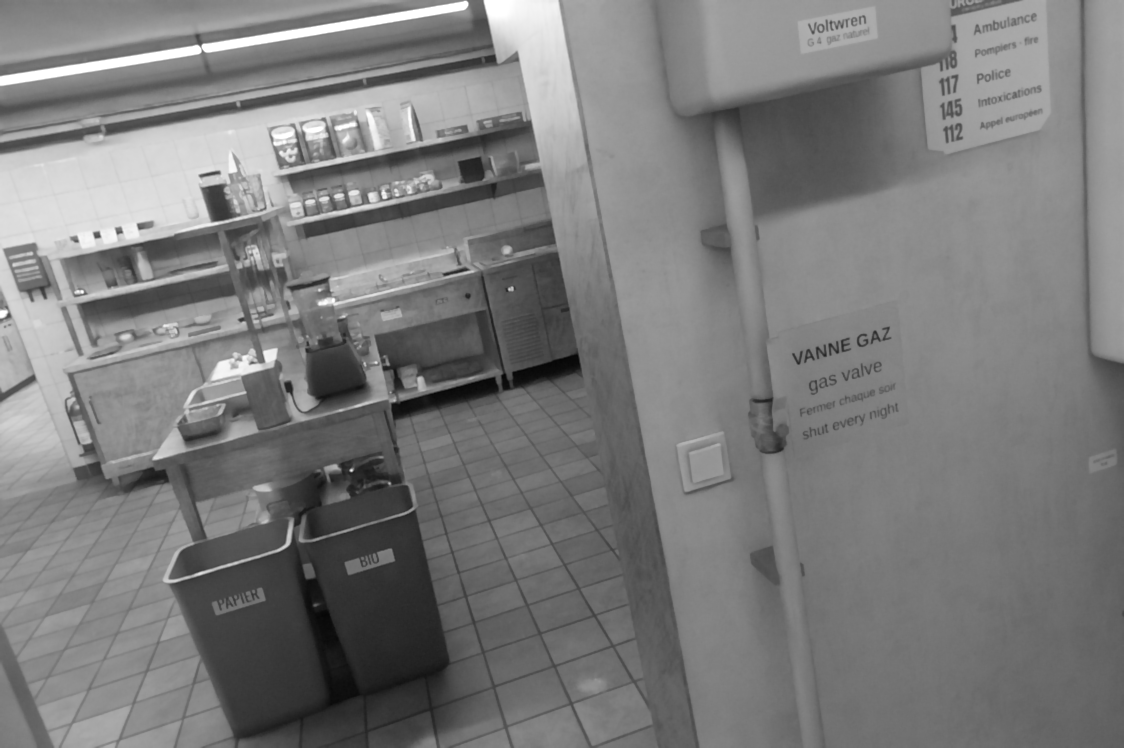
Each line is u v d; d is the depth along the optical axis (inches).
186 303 228.80
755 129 43.89
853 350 48.34
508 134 241.15
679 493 47.48
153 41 175.68
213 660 101.25
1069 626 57.54
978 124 47.14
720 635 50.32
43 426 310.75
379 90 229.72
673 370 45.70
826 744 54.29
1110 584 57.66
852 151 45.61
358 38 222.25
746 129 43.77
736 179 40.51
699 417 46.75
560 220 50.24
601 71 41.17
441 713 101.64
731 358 46.46
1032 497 54.23
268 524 109.08
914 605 53.67
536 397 220.24
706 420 46.90
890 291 48.16
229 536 108.11
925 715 55.94
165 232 208.52
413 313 218.47
